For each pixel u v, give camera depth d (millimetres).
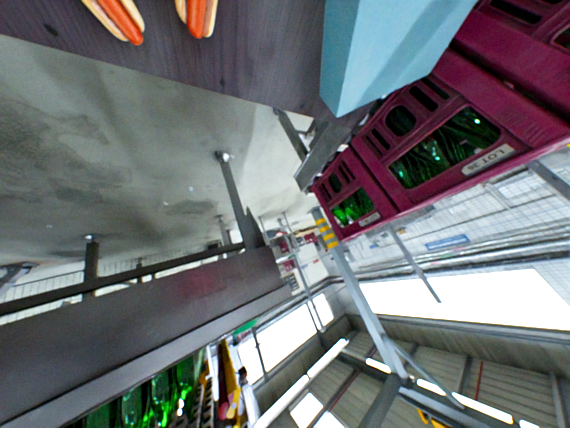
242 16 222
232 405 739
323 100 361
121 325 439
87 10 175
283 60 287
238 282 621
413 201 455
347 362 5874
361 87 294
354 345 6839
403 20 221
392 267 5805
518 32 273
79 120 694
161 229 1787
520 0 272
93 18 181
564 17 244
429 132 395
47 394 346
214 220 2094
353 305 7776
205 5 185
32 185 860
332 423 4322
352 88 288
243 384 922
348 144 616
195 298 538
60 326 396
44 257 1448
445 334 4765
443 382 4019
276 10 229
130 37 182
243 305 580
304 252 5559
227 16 217
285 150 1383
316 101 389
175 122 848
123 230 1534
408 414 3698
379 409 2033
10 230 1059
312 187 817
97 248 1416
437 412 2046
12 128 639
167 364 421
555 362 3245
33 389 342
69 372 370
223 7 209
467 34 320
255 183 1672
